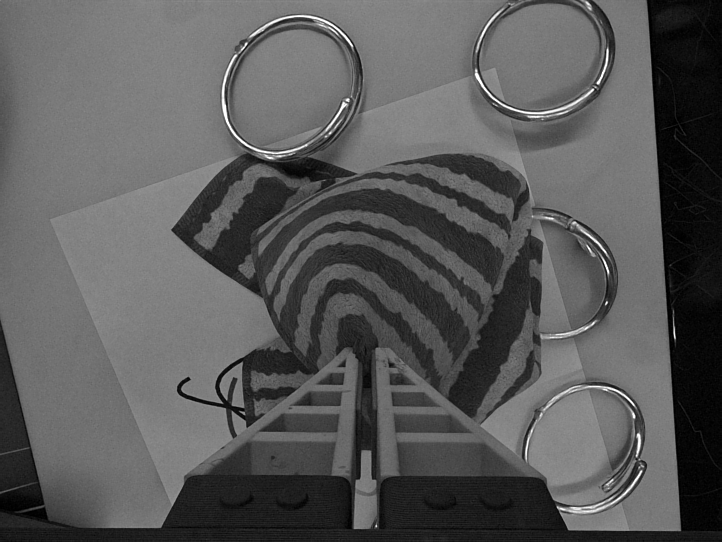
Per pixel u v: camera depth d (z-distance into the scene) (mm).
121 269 266
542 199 274
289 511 80
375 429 119
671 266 284
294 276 194
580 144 272
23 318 267
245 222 262
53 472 278
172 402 276
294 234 211
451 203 232
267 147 263
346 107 245
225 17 254
